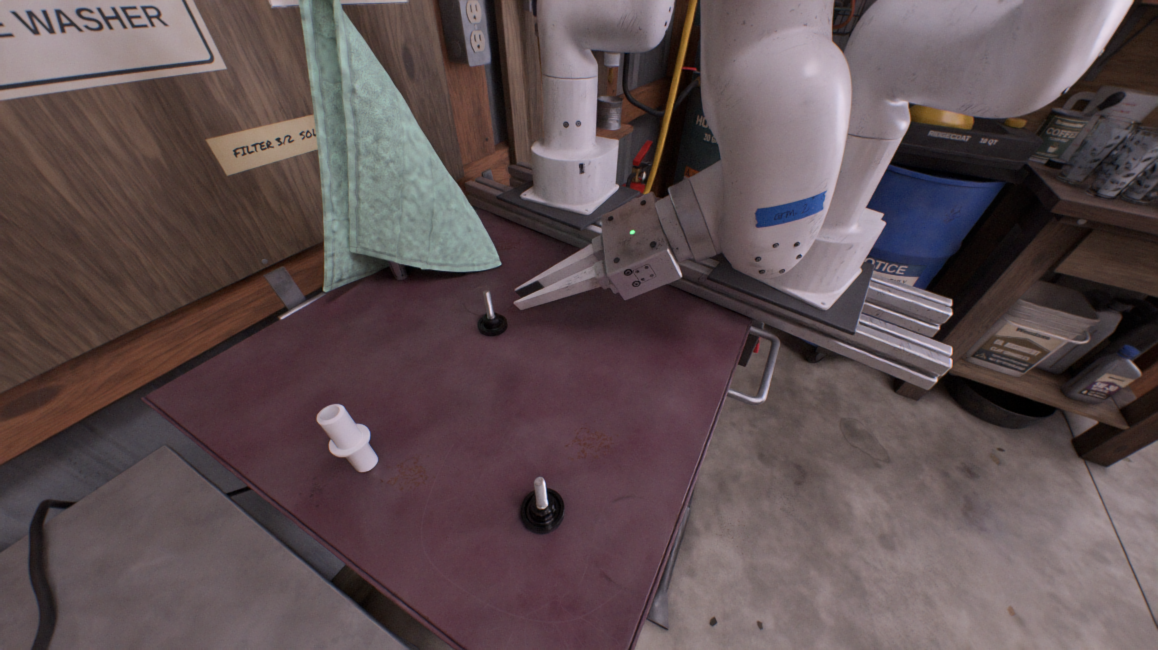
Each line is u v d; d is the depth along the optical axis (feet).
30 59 1.013
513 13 2.411
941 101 1.045
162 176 1.322
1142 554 3.829
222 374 1.323
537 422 1.237
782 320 1.587
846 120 0.759
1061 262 3.612
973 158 3.678
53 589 0.946
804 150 0.764
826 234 1.405
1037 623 3.368
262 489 1.042
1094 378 4.231
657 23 1.493
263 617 0.930
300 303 1.641
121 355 1.419
